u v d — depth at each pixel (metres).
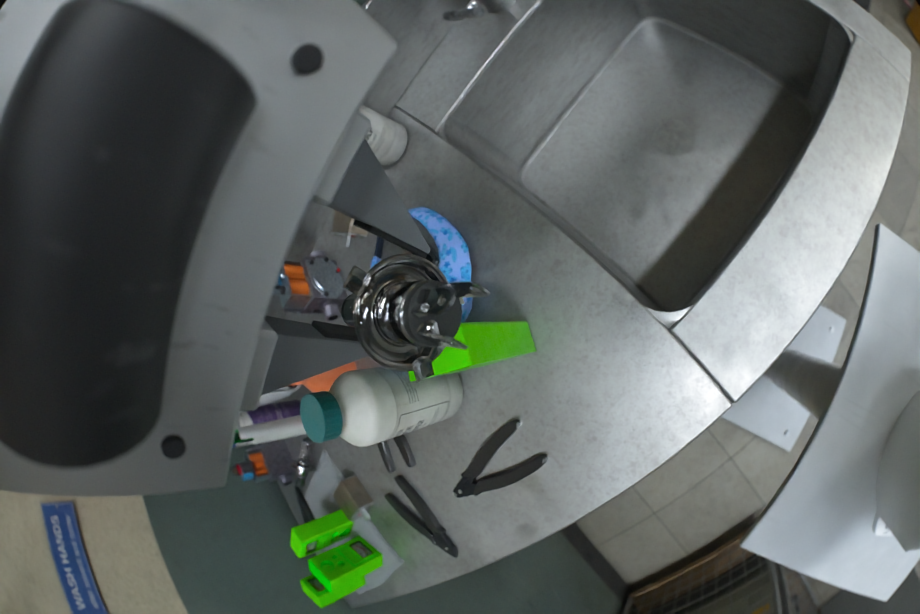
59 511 0.213
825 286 0.146
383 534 0.416
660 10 0.317
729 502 0.773
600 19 0.329
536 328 0.290
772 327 0.175
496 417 0.312
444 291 0.095
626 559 0.964
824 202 0.141
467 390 0.332
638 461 0.233
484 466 0.310
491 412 0.316
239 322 0.058
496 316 0.313
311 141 0.055
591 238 0.440
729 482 0.785
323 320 0.486
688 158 0.353
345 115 0.057
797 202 0.157
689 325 0.215
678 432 0.216
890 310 0.123
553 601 0.757
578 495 0.261
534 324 0.291
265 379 0.091
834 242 0.139
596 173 0.432
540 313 0.288
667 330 0.226
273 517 0.573
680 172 0.362
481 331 0.229
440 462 0.352
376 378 0.262
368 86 0.058
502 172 0.458
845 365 0.160
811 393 0.352
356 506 0.403
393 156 0.384
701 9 0.249
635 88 0.385
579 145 0.444
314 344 0.103
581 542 1.028
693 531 0.833
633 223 0.405
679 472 0.896
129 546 0.302
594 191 0.435
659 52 0.353
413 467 0.377
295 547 0.390
